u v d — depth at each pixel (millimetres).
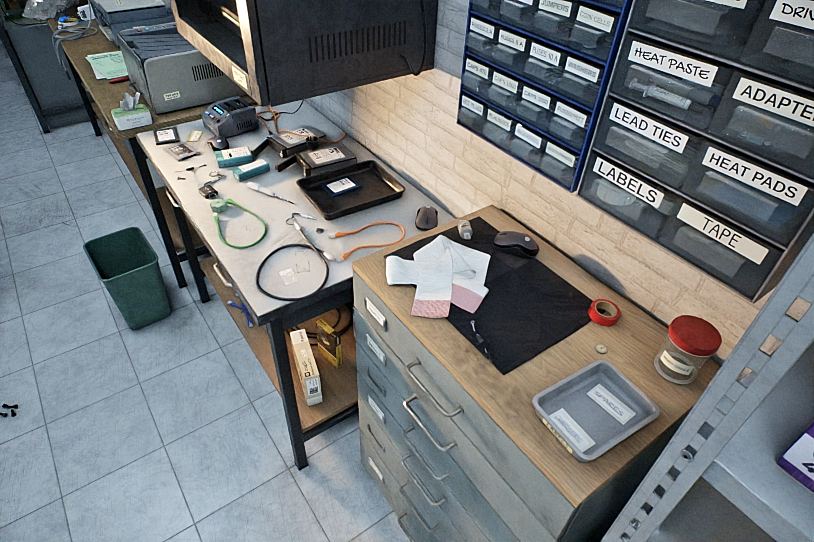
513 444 812
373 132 1650
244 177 1526
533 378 881
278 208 1433
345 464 1680
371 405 1325
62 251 2416
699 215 691
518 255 1116
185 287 2267
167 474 1633
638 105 708
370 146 1700
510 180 1208
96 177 2899
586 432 802
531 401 846
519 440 794
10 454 1664
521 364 902
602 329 972
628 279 1031
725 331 899
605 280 1081
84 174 2918
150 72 1736
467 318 977
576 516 775
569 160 837
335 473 1656
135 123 1746
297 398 1628
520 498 861
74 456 1666
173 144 1665
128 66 1930
